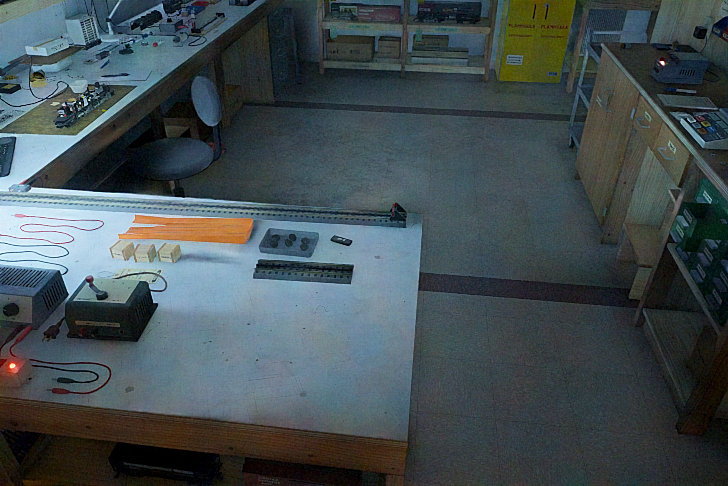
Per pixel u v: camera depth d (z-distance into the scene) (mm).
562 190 3721
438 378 2356
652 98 2560
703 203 2010
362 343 1245
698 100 2520
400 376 1165
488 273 2962
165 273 1456
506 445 2084
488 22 5460
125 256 1490
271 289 1403
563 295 2812
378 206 3540
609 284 2887
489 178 3860
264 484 1265
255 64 4863
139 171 2831
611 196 3052
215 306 1348
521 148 4271
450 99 5160
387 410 1092
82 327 1233
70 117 2240
